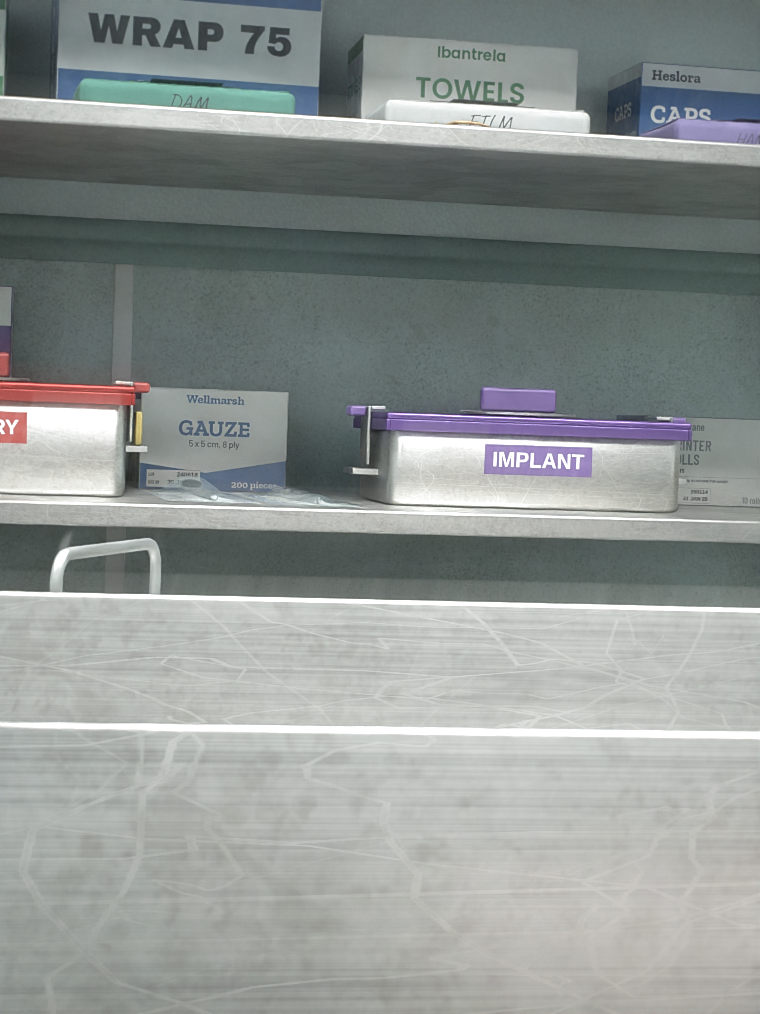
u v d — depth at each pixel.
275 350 2.432
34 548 2.389
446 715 0.460
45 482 1.999
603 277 2.495
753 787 0.275
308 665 0.454
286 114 1.921
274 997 0.267
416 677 0.458
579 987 0.273
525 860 0.271
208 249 2.404
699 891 0.275
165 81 2.045
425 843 0.269
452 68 2.294
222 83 2.044
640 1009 0.274
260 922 0.266
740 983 0.276
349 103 2.360
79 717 0.447
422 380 2.466
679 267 2.513
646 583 2.530
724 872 0.275
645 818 0.273
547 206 2.440
